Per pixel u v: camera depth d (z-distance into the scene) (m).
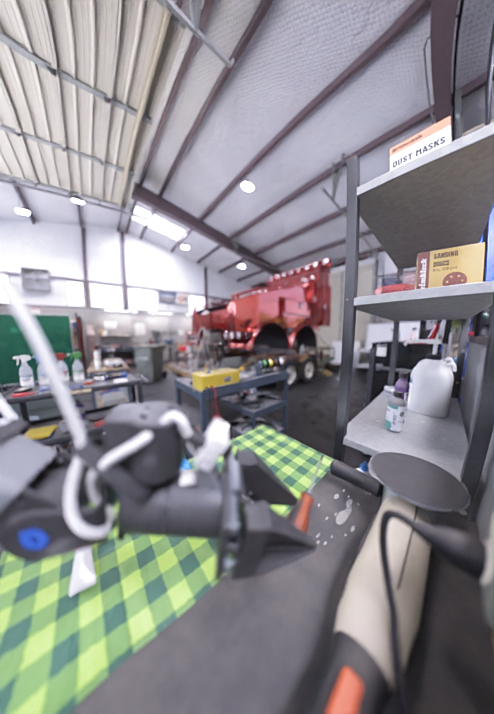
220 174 4.456
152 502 0.158
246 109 3.019
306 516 0.207
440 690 0.140
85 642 0.172
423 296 0.415
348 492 0.403
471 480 0.368
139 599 0.219
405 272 5.979
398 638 0.137
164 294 8.497
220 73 2.538
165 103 2.996
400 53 2.048
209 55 2.321
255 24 1.935
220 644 0.181
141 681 0.150
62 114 2.076
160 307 8.530
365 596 0.174
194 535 0.160
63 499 0.138
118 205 4.049
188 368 4.071
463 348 0.884
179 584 0.241
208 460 0.159
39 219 5.408
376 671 0.127
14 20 1.314
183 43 2.202
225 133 3.470
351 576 0.205
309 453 0.551
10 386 3.933
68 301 6.303
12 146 2.342
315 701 0.118
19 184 2.984
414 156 0.438
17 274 5.276
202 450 0.162
